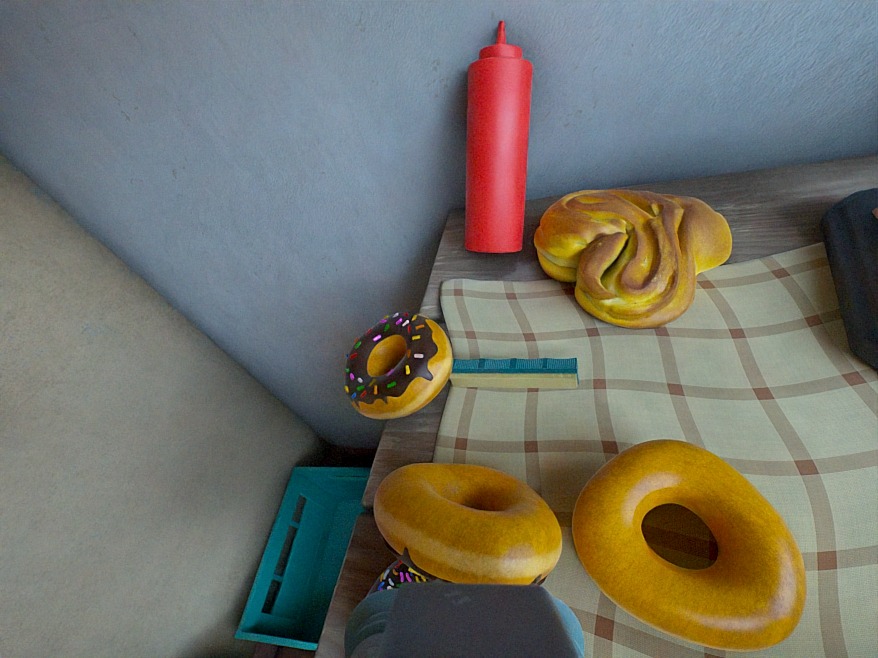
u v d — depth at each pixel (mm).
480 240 397
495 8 360
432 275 448
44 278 644
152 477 789
